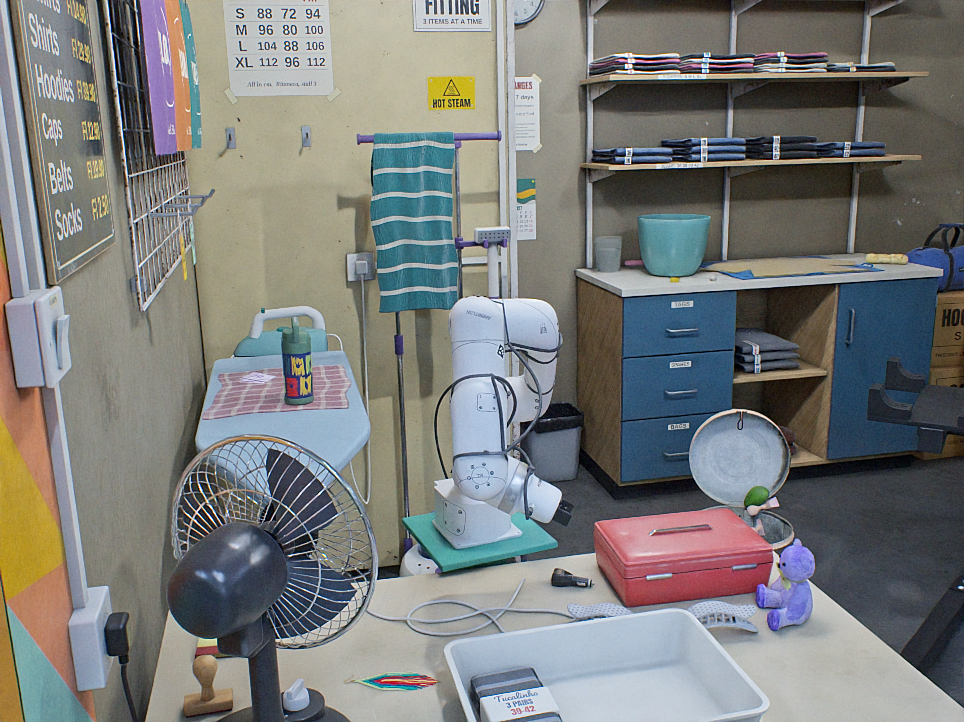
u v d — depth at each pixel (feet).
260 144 9.034
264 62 8.864
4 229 2.830
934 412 8.736
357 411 7.009
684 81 12.436
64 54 3.791
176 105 6.205
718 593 4.767
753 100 13.406
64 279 3.623
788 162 12.380
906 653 8.119
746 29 13.135
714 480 9.825
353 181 9.312
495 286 9.178
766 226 13.917
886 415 8.604
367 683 4.098
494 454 4.170
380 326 9.720
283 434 6.511
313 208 9.287
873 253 14.429
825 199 14.030
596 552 5.117
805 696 3.939
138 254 5.579
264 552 3.201
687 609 4.669
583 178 13.114
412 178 8.629
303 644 3.479
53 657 3.044
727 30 13.077
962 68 14.028
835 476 13.222
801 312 13.254
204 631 3.067
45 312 2.834
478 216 9.679
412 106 9.270
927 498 12.379
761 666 4.164
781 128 13.603
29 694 2.755
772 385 14.203
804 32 13.337
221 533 3.211
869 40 13.588
